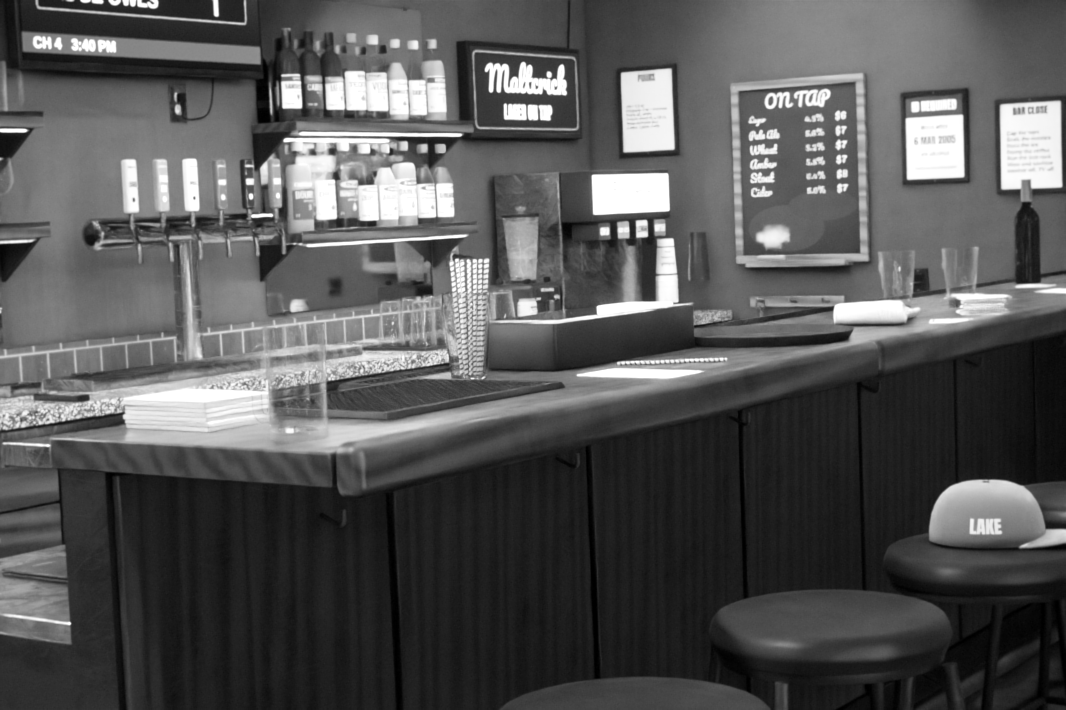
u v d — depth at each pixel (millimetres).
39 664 2702
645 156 7533
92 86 5502
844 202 7033
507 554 3305
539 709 2254
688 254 7459
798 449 4221
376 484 2316
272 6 6116
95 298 5523
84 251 5486
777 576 4147
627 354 3484
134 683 2586
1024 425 5385
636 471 3655
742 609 2762
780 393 3194
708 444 3886
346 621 2952
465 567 3205
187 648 2668
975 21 6690
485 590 3253
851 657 2570
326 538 2910
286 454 2357
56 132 5394
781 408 4151
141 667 2596
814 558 4295
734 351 3566
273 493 2810
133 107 5635
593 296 7120
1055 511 3565
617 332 3455
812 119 7078
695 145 7395
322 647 2906
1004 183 6675
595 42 7619
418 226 6449
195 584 2679
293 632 2851
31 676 2714
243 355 5590
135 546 2584
